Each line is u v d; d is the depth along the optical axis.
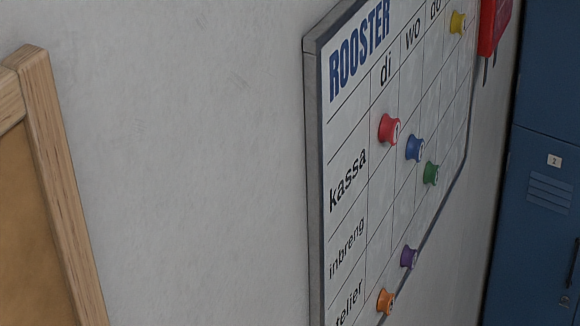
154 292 0.495
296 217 0.680
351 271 0.826
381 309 0.957
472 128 1.337
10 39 0.331
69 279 0.382
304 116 0.644
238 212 0.576
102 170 0.416
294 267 0.704
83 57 0.380
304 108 0.640
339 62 0.655
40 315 0.375
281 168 0.626
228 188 0.552
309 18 0.607
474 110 1.318
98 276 0.403
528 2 1.518
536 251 1.806
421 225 1.083
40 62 0.325
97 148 0.407
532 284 1.862
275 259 0.660
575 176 1.628
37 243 0.361
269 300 0.670
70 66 0.372
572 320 1.819
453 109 1.105
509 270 1.897
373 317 0.960
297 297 0.730
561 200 1.683
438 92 0.997
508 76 1.603
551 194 1.699
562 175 1.653
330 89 0.651
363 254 0.852
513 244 1.850
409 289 1.164
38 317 0.374
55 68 0.363
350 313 0.862
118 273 0.453
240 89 0.534
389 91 0.801
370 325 0.956
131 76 0.419
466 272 1.666
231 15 0.499
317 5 0.615
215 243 0.554
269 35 0.553
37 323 0.375
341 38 0.647
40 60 0.325
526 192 1.749
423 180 1.026
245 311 0.629
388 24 0.749
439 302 1.437
